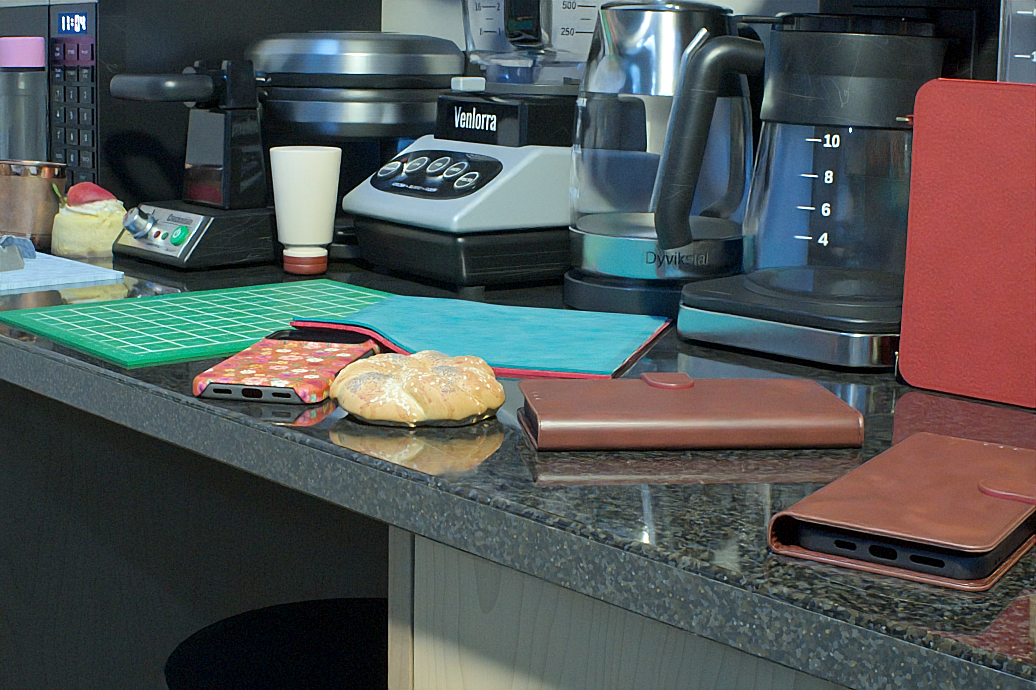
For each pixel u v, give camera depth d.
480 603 0.755
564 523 0.672
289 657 1.264
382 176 1.355
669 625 0.634
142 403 0.920
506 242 1.268
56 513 1.526
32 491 1.504
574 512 0.684
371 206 1.330
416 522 0.744
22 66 1.526
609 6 1.185
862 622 0.563
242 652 1.270
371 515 0.769
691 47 1.042
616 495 0.711
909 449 0.728
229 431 0.854
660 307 1.166
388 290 1.284
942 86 0.909
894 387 0.954
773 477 0.746
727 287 1.096
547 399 0.816
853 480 0.673
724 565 0.616
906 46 1.006
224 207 1.398
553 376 0.962
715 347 1.070
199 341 1.038
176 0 1.536
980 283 0.910
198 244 1.352
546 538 0.679
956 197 0.913
